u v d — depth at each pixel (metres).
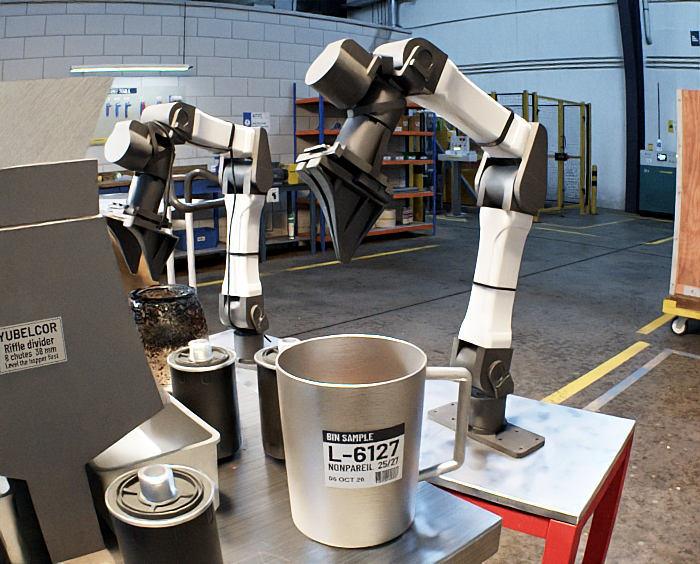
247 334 1.196
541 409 0.986
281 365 0.542
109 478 0.474
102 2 4.909
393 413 0.482
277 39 6.297
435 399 1.047
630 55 10.175
